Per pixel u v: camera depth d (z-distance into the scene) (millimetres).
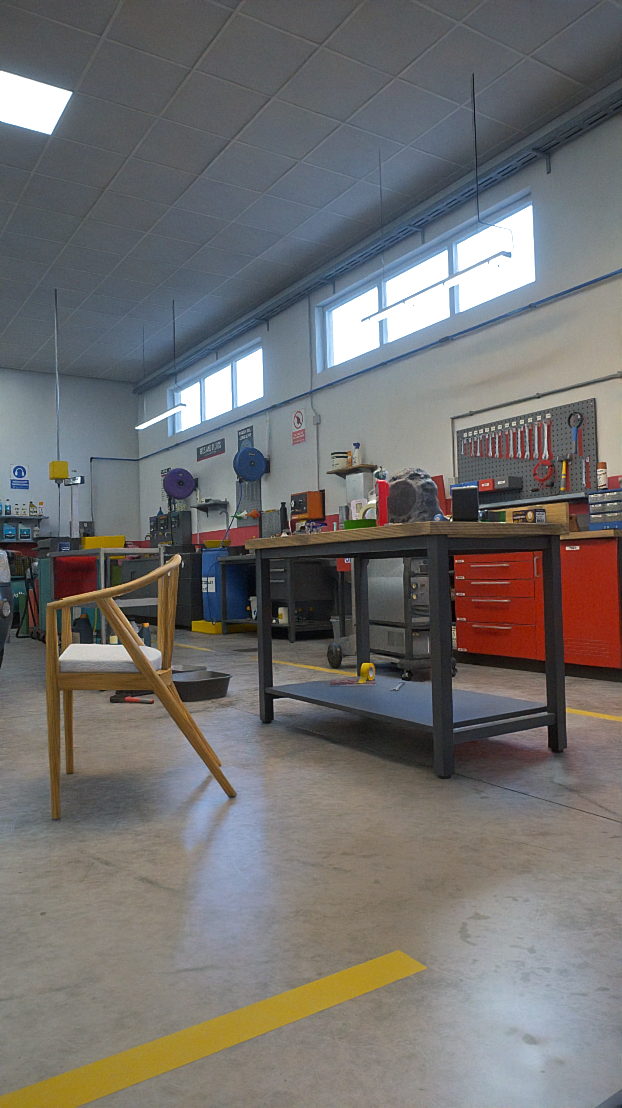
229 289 8780
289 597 7577
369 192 6597
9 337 10281
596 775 2521
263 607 3557
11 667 6089
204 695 4258
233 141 5745
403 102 5322
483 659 5397
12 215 6811
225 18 4458
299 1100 1004
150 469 12445
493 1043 1114
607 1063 1059
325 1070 1064
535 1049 1096
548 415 5604
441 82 5110
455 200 6263
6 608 4452
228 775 2656
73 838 2050
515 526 2717
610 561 4449
